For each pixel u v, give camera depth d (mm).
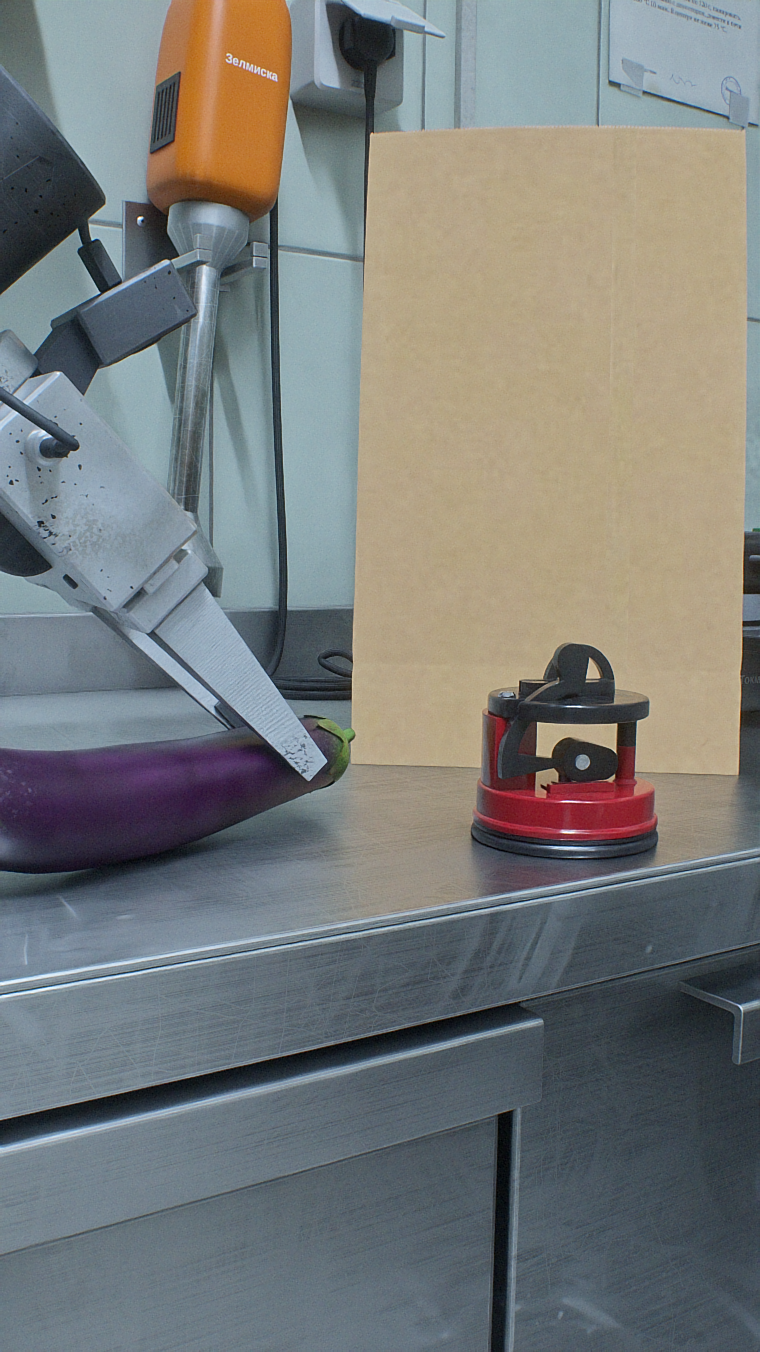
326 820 539
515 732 488
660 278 649
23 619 922
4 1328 374
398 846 495
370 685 672
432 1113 425
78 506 418
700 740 654
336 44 989
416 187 660
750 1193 556
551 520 660
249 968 381
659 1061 514
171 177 902
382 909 412
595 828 479
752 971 527
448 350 661
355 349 1078
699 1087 529
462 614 667
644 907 467
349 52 990
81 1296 387
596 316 652
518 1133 477
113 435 420
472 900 425
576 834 477
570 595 661
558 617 662
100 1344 392
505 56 1129
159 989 365
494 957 431
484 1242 474
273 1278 424
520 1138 478
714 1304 551
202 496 1018
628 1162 511
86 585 426
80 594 453
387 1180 446
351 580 1100
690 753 655
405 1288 456
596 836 477
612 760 499
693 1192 535
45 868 422
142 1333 400
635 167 646
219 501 1026
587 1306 508
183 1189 377
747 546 814
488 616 666
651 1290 527
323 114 1039
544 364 656
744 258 647
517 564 663
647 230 648
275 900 420
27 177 414
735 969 529
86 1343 389
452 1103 430
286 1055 391
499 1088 440
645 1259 523
